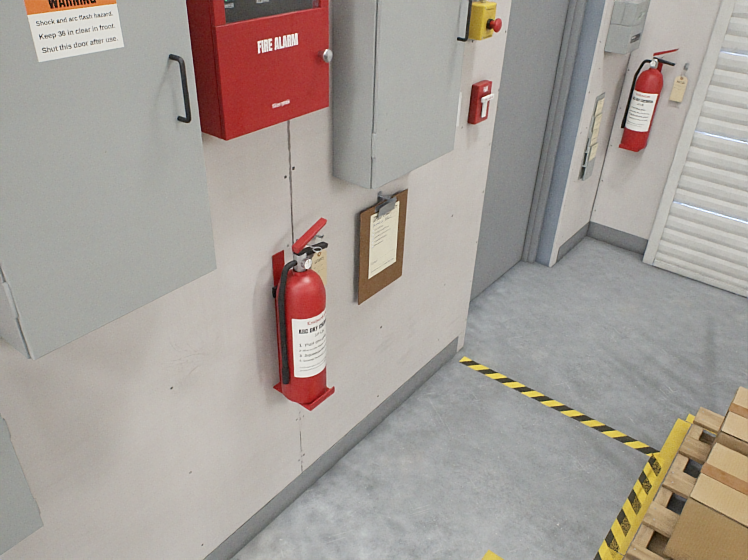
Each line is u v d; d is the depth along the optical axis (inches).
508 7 82.35
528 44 104.47
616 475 89.94
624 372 108.87
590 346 114.62
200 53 46.26
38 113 34.77
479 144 89.86
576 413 100.08
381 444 93.32
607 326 119.94
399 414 98.61
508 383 105.46
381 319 85.66
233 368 64.62
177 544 67.86
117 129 38.84
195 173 44.80
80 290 40.87
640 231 141.60
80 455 52.92
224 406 65.69
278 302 61.42
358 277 77.23
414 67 61.12
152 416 57.94
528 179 125.71
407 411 99.22
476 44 79.36
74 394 50.20
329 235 69.42
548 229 133.78
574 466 91.06
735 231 126.47
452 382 105.24
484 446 93.67
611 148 138.01
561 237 135.73
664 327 120.29
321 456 85.95
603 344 115.24
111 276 42.36
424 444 93.61
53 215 37.58
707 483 70.11
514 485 87.86
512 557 78.55
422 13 59.02
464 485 87.57
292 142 59.50
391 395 96.47
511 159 115.74
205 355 60.60
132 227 42.27
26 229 36.59
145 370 55.23
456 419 98.12
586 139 125.54
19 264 37.02
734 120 119.26
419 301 92.81
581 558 78.76
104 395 52.63
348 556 77.91
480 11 74.01
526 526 82.37
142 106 39.62
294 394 68.13
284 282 60.61
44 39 33.62
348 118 61.44
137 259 43.53
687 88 123.93
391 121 61.34
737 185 123.13
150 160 41.50
